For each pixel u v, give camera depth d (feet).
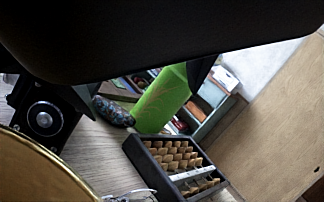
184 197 1.035
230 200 1.495
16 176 0.365
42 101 0.668
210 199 1.338
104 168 0.972
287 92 7.582
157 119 1.414
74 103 0.433
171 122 8.691
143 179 1.080
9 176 0.366
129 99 1.719
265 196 7.621
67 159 0.868
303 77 7.324
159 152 1.262
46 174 0.350
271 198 7.503
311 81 7.171
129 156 1.145
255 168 7.926
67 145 0.932
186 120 9.621
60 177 0.346
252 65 8.433
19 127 0.696
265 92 7.991
